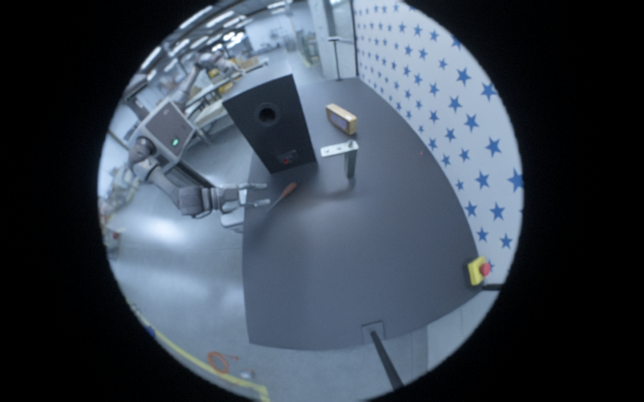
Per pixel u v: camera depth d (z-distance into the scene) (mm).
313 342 268
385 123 589
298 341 274
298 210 471
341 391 441
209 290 1077
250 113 328
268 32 11788
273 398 426
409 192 415
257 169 604
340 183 486
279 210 485
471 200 291
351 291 324
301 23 11203
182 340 751
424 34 201
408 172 449
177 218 1664
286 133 413
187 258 1302
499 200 175
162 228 1667
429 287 268
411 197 406
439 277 271
